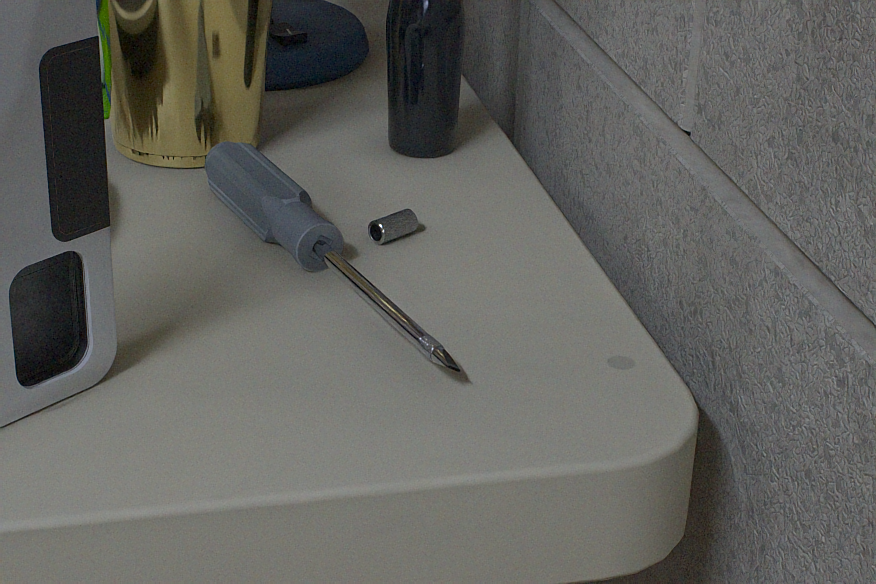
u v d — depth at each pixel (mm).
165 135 687
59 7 473
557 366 554
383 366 550
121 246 627
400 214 639
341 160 711
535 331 576
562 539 510
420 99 702
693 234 575
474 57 858
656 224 611
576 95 694
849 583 476
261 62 696
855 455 467
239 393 532
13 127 475
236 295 593
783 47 493
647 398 537
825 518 489
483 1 832
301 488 484
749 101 521
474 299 597
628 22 624
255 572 489
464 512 497
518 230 652
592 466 501
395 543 496
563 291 605
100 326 525
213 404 525
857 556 470
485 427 518
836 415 477
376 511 489
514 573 511
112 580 479
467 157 719
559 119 720
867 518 462
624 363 558
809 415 494
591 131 678
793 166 493
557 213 668
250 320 577
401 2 688
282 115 757
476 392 537
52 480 483
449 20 689
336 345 562
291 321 577
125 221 647
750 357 535
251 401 527
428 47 691
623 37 631
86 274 515
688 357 589
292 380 540
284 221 617
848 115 456
